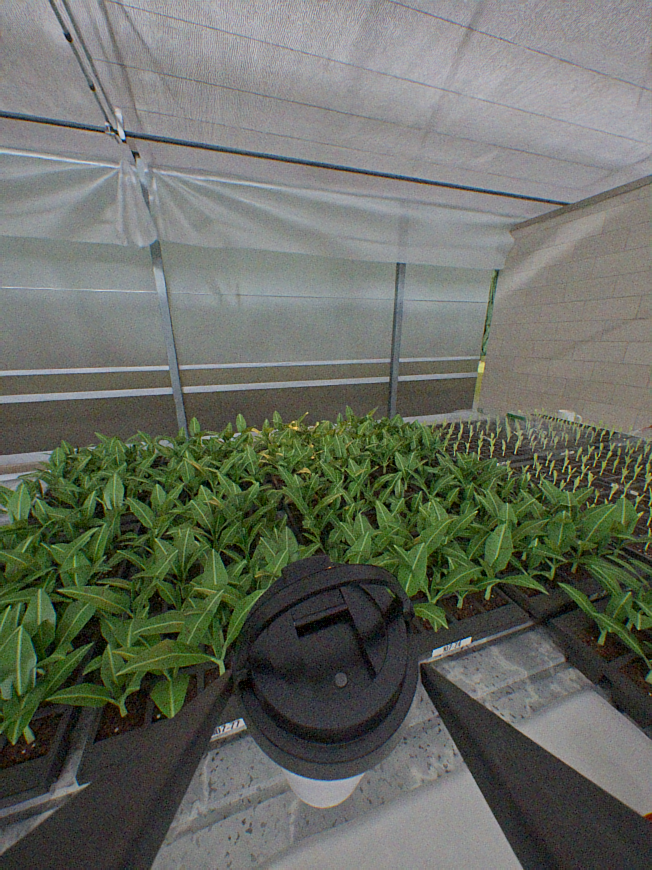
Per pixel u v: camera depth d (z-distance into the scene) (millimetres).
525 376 4288
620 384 3293
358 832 344
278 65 1835
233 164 2871
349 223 3615
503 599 573
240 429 1328
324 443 1162
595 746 414
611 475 1063
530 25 1604
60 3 1479
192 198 3009
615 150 2706
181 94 2046
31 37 1629
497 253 4242
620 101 2136
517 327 4321
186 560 586
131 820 78
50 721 396
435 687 136
